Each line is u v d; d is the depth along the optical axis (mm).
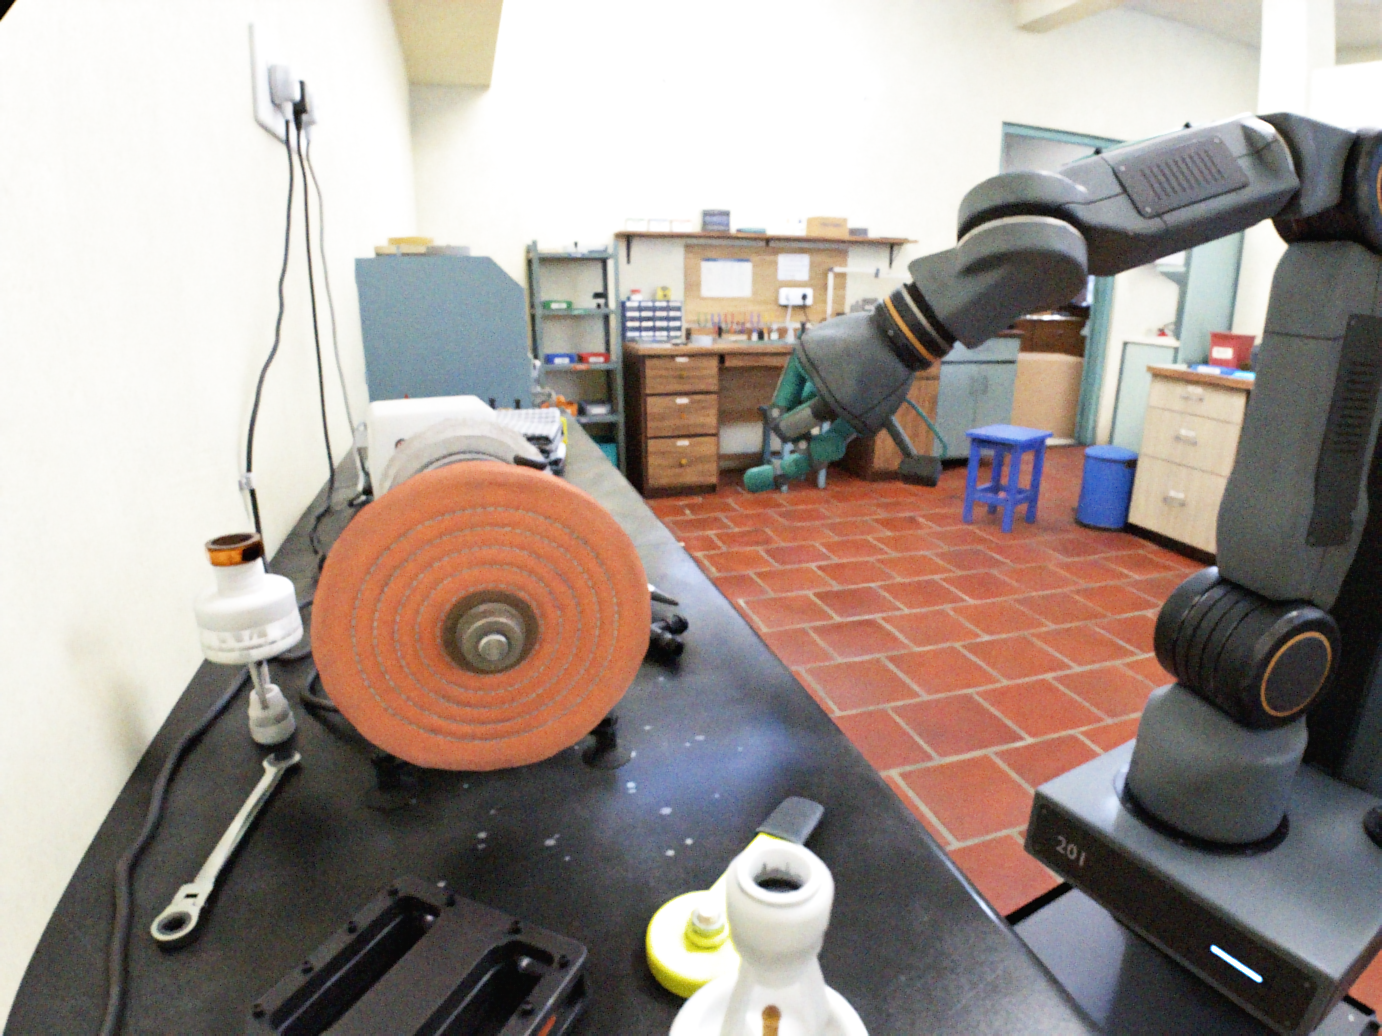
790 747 450
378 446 747
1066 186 450
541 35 3651
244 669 519
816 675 2176
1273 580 584
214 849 352
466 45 3000
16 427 320
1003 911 1323
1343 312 514
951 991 286
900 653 2315
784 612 2601
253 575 410
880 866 355
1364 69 2516
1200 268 3168
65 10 337
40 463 341
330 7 1263
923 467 518
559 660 342
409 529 303
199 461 574
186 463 545
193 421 566
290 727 446
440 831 375
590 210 3994
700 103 3989
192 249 576
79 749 352
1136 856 632
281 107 821
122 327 444
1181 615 649
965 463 4903
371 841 365
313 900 325
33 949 276
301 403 955
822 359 515
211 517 592
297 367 944
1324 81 2701
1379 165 469
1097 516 3511
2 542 304
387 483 474
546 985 256
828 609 2633
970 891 338
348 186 1463
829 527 3548
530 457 365
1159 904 613
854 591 2789
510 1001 280
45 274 349
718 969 284
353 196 1529
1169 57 4751
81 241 389
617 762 431
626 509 940
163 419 506
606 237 4062
